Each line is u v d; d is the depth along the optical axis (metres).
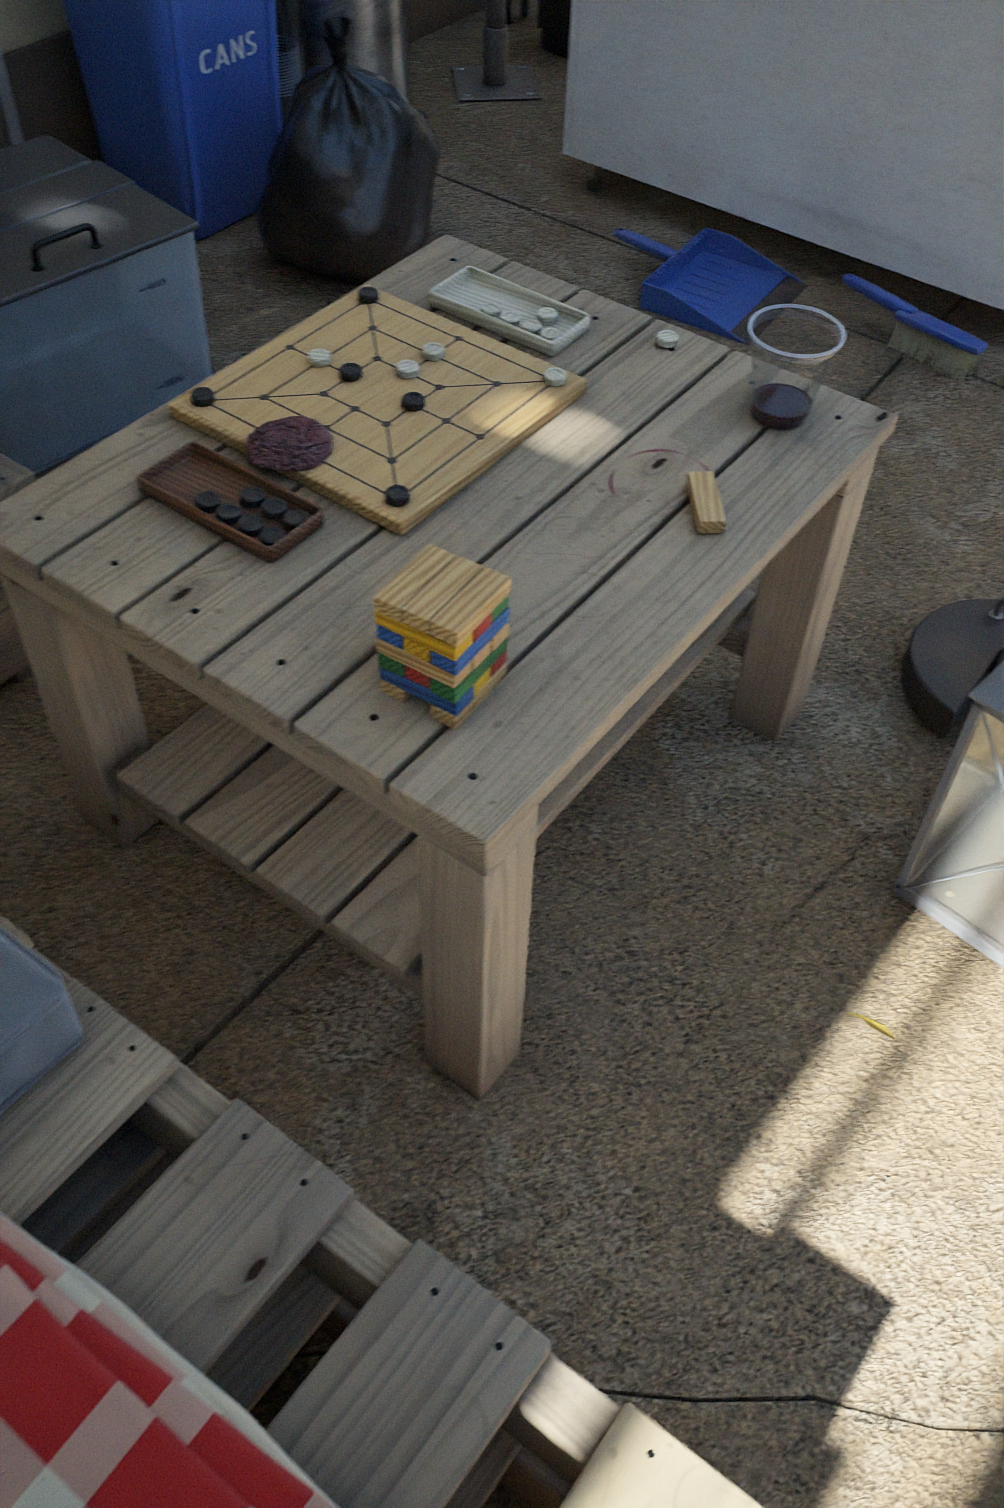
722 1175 1.259
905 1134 1.293
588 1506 0.833
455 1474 0.843
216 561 1.163
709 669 1.716
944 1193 1.254
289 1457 0.846
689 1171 1.261
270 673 1.073
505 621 1.029
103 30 2.192
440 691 1.015
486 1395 0.874
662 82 2.330
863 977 1.411
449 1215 1.226
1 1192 0.956
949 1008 1.389
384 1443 0.853
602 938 1.434
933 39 2.017
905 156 2.149
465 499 1.232
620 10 2.297
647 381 1.372
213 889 1.462
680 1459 0.852
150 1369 0.803
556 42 3.016
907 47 2.046
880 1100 1.316
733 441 1.306
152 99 2.226
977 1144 1.288
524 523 1.218
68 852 1.490
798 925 1.453
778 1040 1.357
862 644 1.756
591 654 1.099
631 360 1.398
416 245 2.293
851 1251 1.215
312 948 1.415
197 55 2.199
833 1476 1.090
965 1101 1.318
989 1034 1.370
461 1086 1.304
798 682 1.575
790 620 1.497
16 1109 0.999
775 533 1.212
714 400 1.353
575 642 1.108
